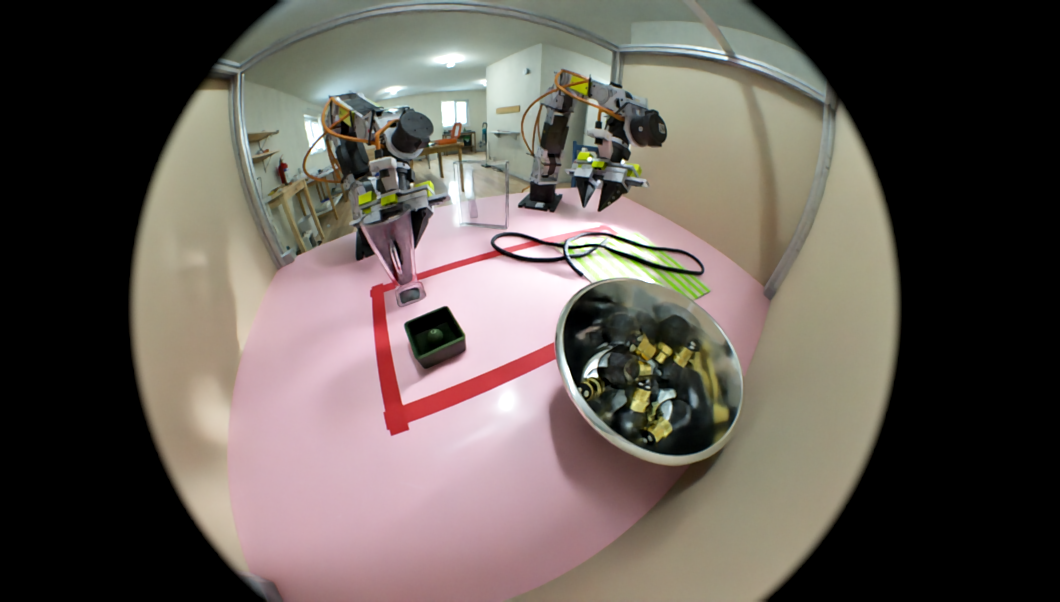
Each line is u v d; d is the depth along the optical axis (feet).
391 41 3.940
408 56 6.019
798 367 0.350
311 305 1.257
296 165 6.683
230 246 0.841
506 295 1.352
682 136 1.820
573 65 7.113
